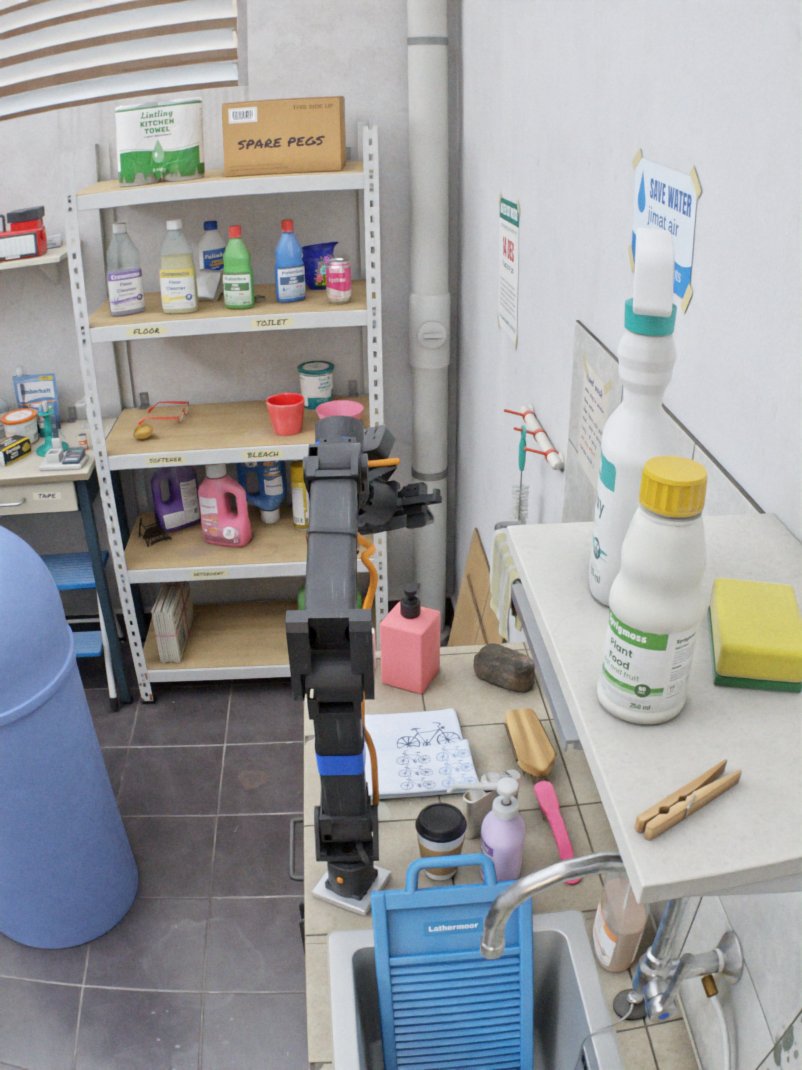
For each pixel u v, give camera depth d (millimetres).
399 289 2640
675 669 491
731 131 743
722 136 765
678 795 445
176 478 2714
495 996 1041
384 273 2613
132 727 2691
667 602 470
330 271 2265
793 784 458
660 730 506
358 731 963
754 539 709
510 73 1657
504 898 702
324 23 2225
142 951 1937
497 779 1195
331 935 1062
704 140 808
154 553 2651
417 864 1043
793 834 424
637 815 447
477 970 1044
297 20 2213
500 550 1769
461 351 2648
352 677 911
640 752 490
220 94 2303
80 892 1875
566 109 1293
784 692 531
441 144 2306
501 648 1529
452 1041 1033
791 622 544
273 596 3122
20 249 2240
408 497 1168
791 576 656
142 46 2238
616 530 591
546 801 1240
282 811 2386
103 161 2345
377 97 2351
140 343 2645
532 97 1501
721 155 775
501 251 1921
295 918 2054
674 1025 910
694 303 897
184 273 2225
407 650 1470
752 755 482
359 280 2575
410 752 1355
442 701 1487
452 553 3099
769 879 416
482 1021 1039
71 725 1768
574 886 1127
